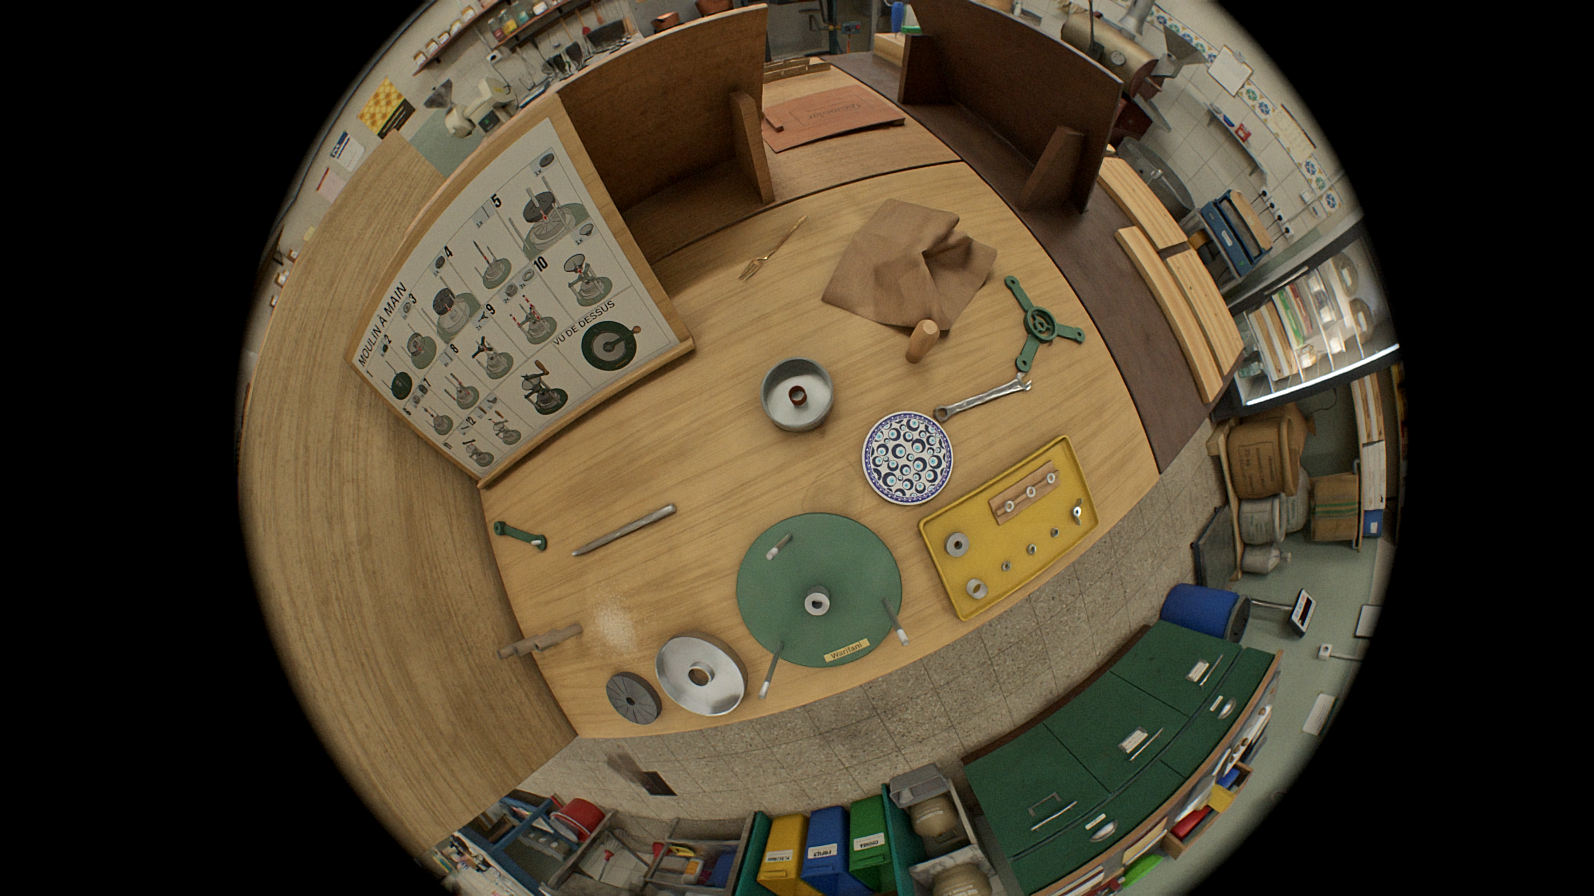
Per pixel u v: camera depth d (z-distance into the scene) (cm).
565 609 34.1
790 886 56.1
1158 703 54.0
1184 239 38.9
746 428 37.0
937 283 38.1
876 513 35.1
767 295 39.6
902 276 34.1
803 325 38.7
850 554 33.2
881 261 37.5
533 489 37.0
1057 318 37.9
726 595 34.2
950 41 28.6
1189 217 78.2
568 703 31.5
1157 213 40.0
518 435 35.0
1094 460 34.7
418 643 14.8
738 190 43.2
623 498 36.3
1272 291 43.7
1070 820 35.3
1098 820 28.2
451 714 13.3
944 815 76.7
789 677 32.4
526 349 28.4
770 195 41.2
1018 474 34.6
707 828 91.7
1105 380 36.3
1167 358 36.4
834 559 33.1
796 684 32.2
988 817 55.5
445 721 11.7
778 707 31.7
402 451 22.9
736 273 40.4
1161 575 105.4
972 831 58.4
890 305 36.6
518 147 13.9
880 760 100.4
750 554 33.5
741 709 31.7
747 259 40.7
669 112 25.5
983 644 108.2
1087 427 35.4
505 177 15.2
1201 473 111.6
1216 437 106.6
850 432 36.5
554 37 50.6
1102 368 36.6
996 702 102.8
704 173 44.5
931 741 101.1
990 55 25.3
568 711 31.2
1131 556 109.0
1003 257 39.6
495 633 28.7
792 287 39.7
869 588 32.5
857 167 43.2
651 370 37.0
